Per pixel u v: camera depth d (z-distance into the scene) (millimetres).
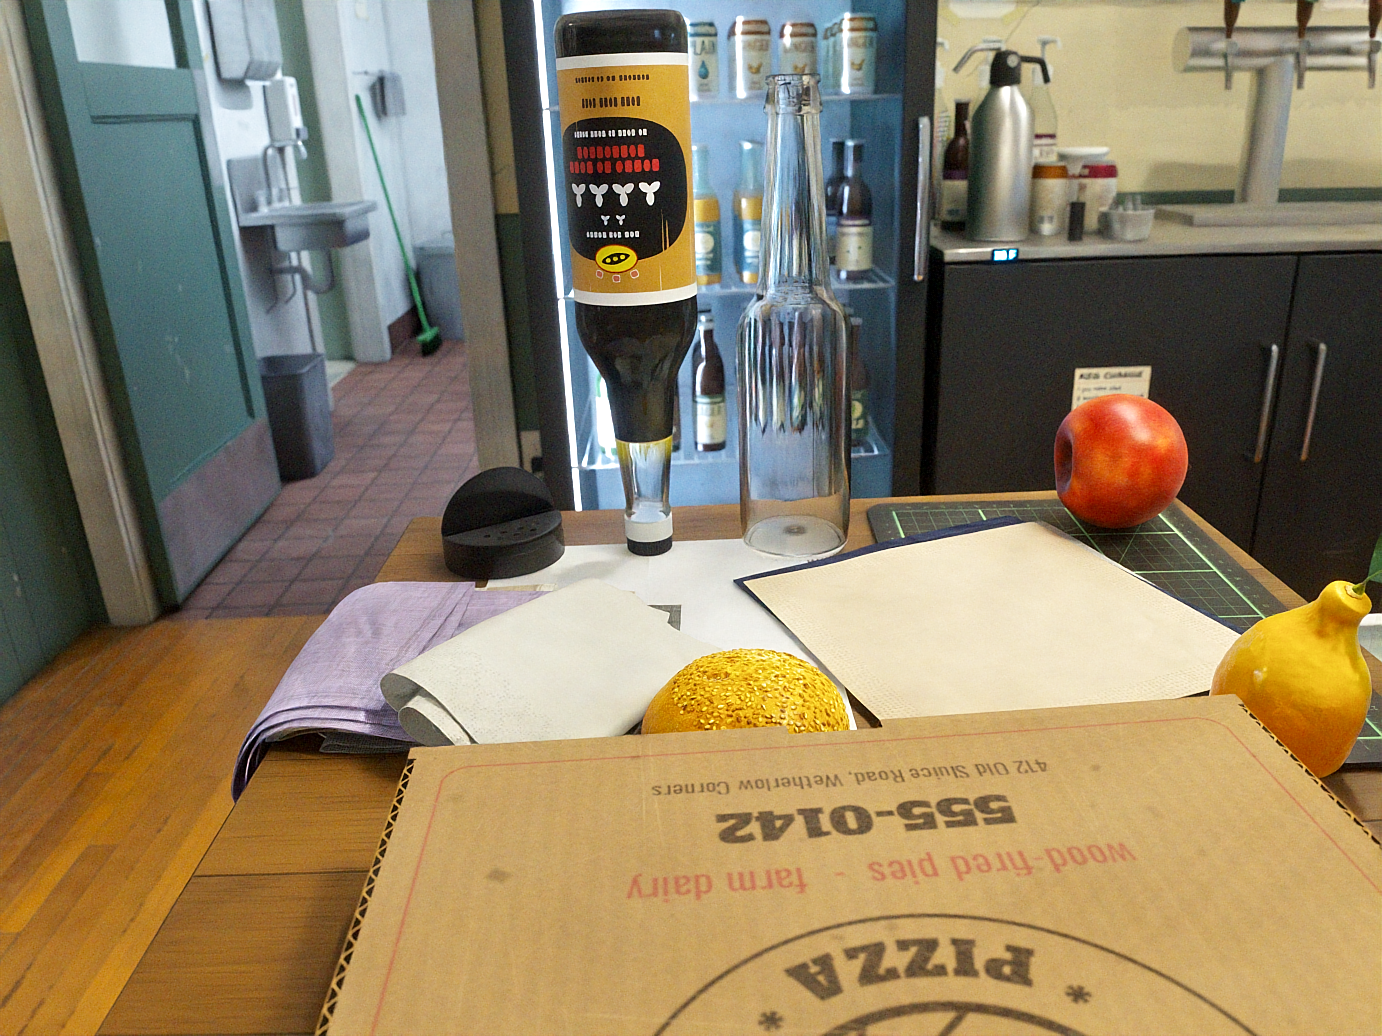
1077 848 268
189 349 2796
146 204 2578
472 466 3646
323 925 314
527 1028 221
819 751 313
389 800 372
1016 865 263
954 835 275
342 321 5297
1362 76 2166
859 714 413
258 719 414
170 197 2715
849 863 266
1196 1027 213
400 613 481
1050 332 1717
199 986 292
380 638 456
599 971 236
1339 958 228
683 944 242
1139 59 2148
